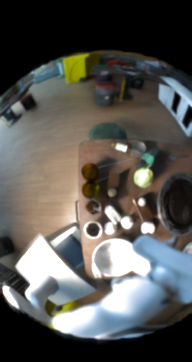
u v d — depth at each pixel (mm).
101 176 551
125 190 547
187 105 870
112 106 1433
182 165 576
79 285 446
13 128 1368
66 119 1381
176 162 576
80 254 944
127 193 546
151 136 1379
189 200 543
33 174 1269
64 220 1220
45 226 1202
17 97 690
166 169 568
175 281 111
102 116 1397
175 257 156
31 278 430
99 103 1394
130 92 1516
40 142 1325
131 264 189
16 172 1265
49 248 468
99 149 568
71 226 994
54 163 1293
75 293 435
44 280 381
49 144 1323
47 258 459
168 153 581
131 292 100
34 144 1321
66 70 978
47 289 334
